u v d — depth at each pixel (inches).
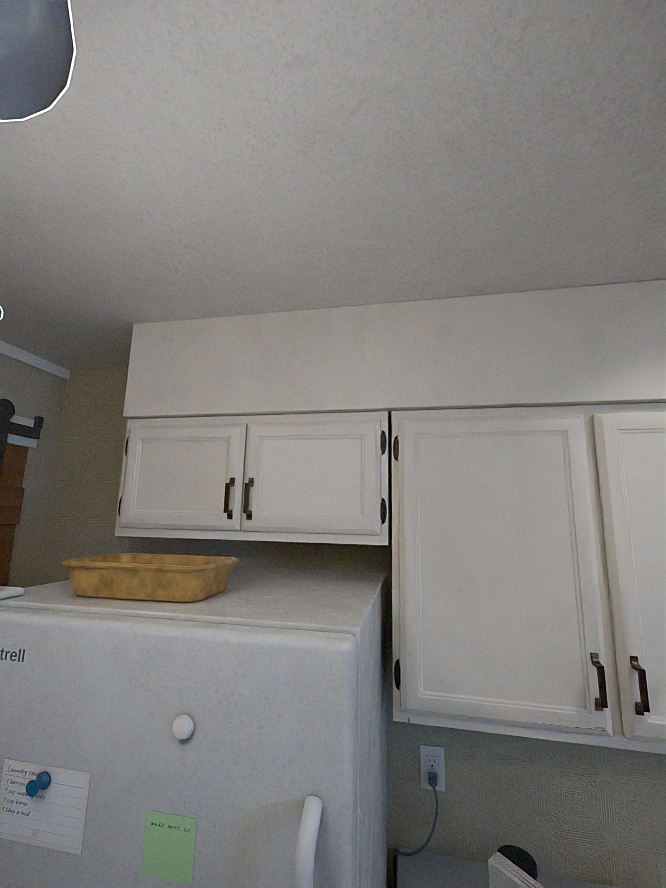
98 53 20.62
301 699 21.28
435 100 22.52
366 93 22.23
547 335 39.46
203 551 56.24
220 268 38.17
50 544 61.30
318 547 53.16
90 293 43.05
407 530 38.93
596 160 26.00
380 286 40.51
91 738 23.16
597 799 42.62
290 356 44.57
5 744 24.14
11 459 55.31
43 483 61.97
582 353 38.51
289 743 21.01
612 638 34.77
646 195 28.67
